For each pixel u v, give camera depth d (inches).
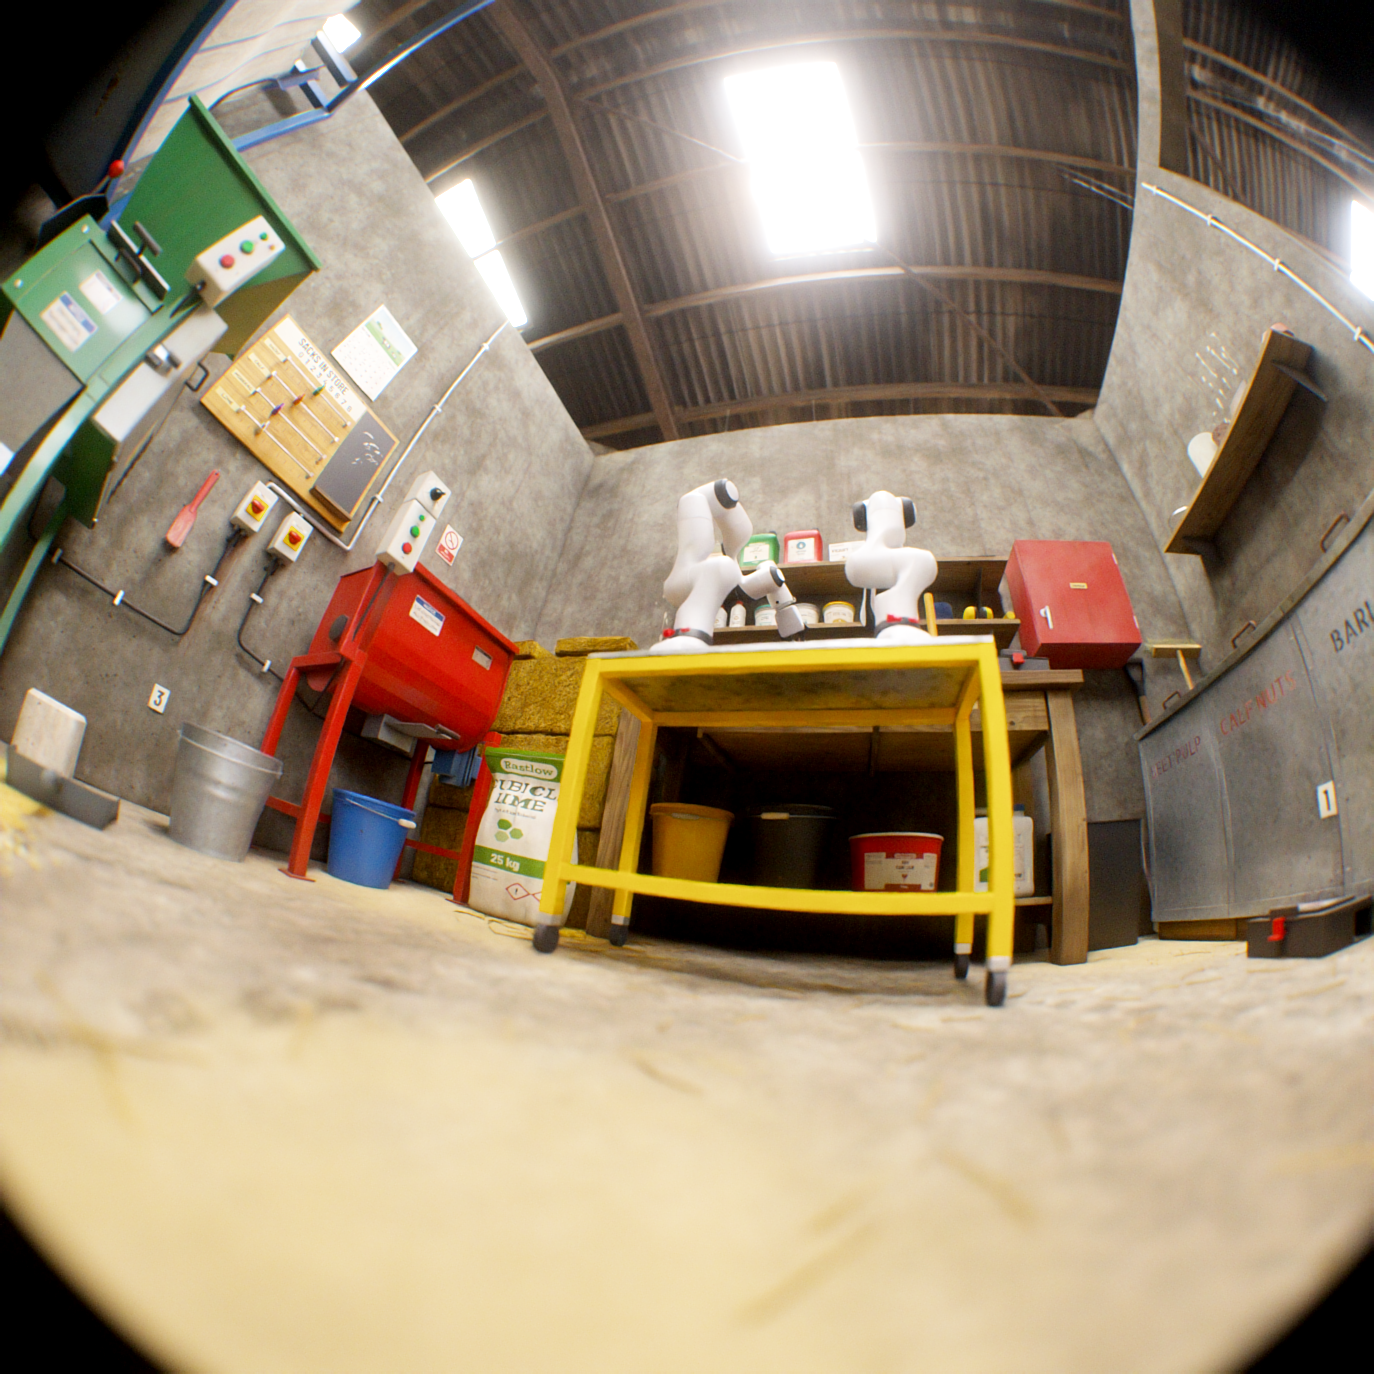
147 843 19.86
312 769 40.21
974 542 86.66
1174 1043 11.12
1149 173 29.37
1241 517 44.97
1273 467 34.50
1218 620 55.30
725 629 84.02
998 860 29.43
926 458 98.96
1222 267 27.46
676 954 49.86
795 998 31.29
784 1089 14.25
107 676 27.11
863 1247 5.02
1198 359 43.84
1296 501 31.34
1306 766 20.79
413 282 62.50
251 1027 8.24
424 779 76.87
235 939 14.10
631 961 41.10
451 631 60.76
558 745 72.17
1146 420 66.86
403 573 49.95
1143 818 57.08
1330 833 16.51
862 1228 5.69
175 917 12.25
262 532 46.93
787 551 89.43
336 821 47.88
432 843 72.00
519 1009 20.06
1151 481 70.97
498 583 96.85
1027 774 62.75
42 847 7.70
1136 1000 19.35
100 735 25.97
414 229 58.09
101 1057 2.72
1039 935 56.41
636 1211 6.33
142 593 31.13
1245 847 28.24
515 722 76.80
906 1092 13.32
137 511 28.87
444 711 61.06
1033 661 53.53
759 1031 22.25
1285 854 21.94
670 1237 5.53
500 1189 6.12
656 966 40.29
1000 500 88.84
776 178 79.33
